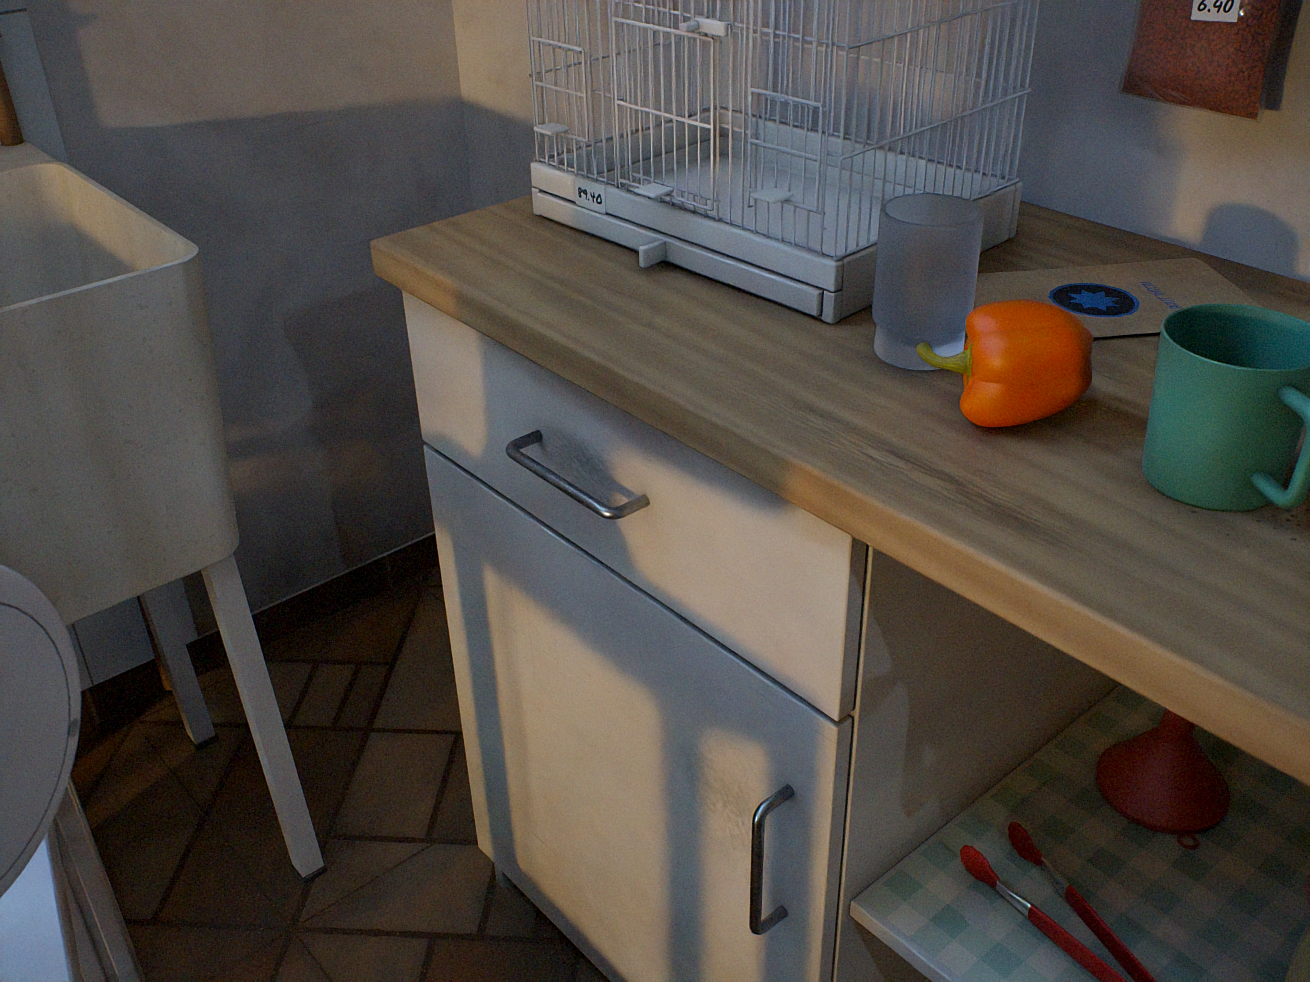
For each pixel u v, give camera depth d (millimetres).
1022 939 993
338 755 1834
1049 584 683
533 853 1438
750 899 1013
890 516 751
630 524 1018
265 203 1760
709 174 1259
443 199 1949
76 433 1171
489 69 1817
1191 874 1043
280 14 1670
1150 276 1032
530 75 1126
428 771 1802
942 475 781
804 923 1038
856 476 782
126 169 1618
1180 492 745
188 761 1830
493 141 1877
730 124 973
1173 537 719
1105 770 1128
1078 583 684
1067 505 749
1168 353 721
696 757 1074
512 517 1172
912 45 1246
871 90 1305
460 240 1140
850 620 858
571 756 1265
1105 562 699
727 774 1045
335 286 1884
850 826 977
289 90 1719
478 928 1570
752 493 879
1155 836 1078
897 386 882
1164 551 707
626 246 1115
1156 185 1104
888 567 860
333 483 2022
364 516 2089
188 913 1599
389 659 2016
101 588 1261
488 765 1445
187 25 1598
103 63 1550
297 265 1830
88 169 1587
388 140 1847
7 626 507
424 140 1887
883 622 885
